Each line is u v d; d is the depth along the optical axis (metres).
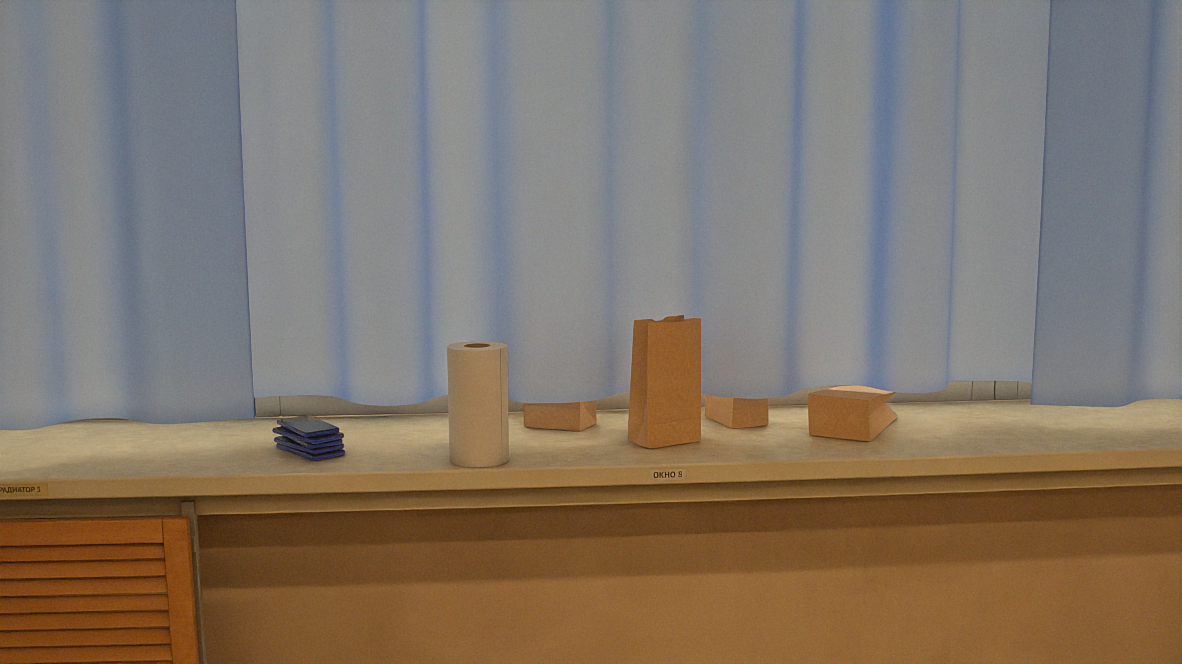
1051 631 2.649
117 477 2.091
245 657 2.488
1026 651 2.651
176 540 2.114
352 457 2.231
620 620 2.551
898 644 2.619
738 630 2.579
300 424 2.257
